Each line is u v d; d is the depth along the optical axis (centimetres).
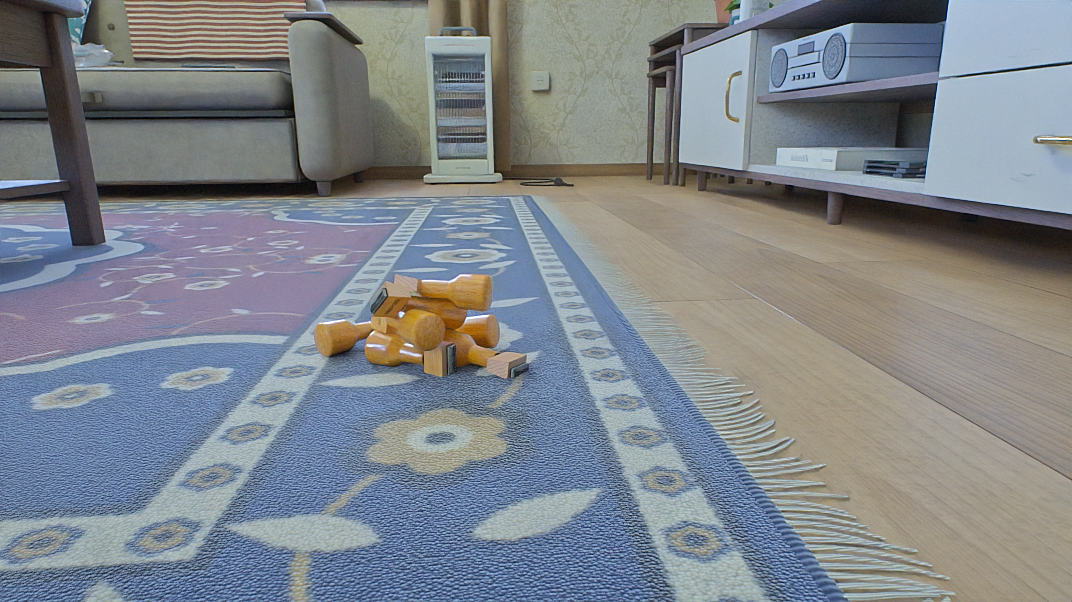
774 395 53.7
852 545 34.2
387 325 60.0
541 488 39.2
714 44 205.7
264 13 266.9
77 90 125.6
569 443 44.9
